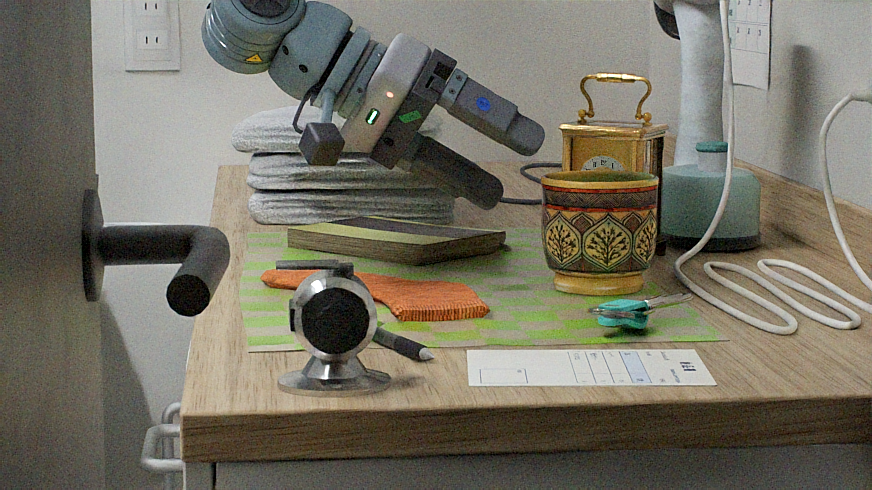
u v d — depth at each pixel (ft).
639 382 3.652
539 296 4.611
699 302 4.540
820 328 4.207
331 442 3.465
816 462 3.573
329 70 4.540
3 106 1.895
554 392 3.579
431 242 5.113
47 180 2.289
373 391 3.573
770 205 5.844
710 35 5.442
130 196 7.802
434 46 7.838
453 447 3.490
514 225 5.917
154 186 7.806
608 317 4.085
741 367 3.798
